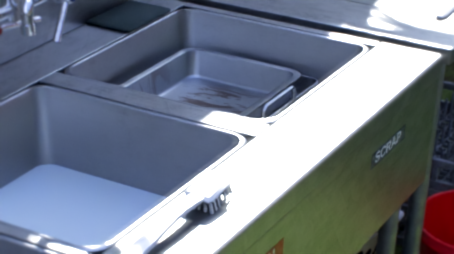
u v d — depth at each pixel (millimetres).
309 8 2345
